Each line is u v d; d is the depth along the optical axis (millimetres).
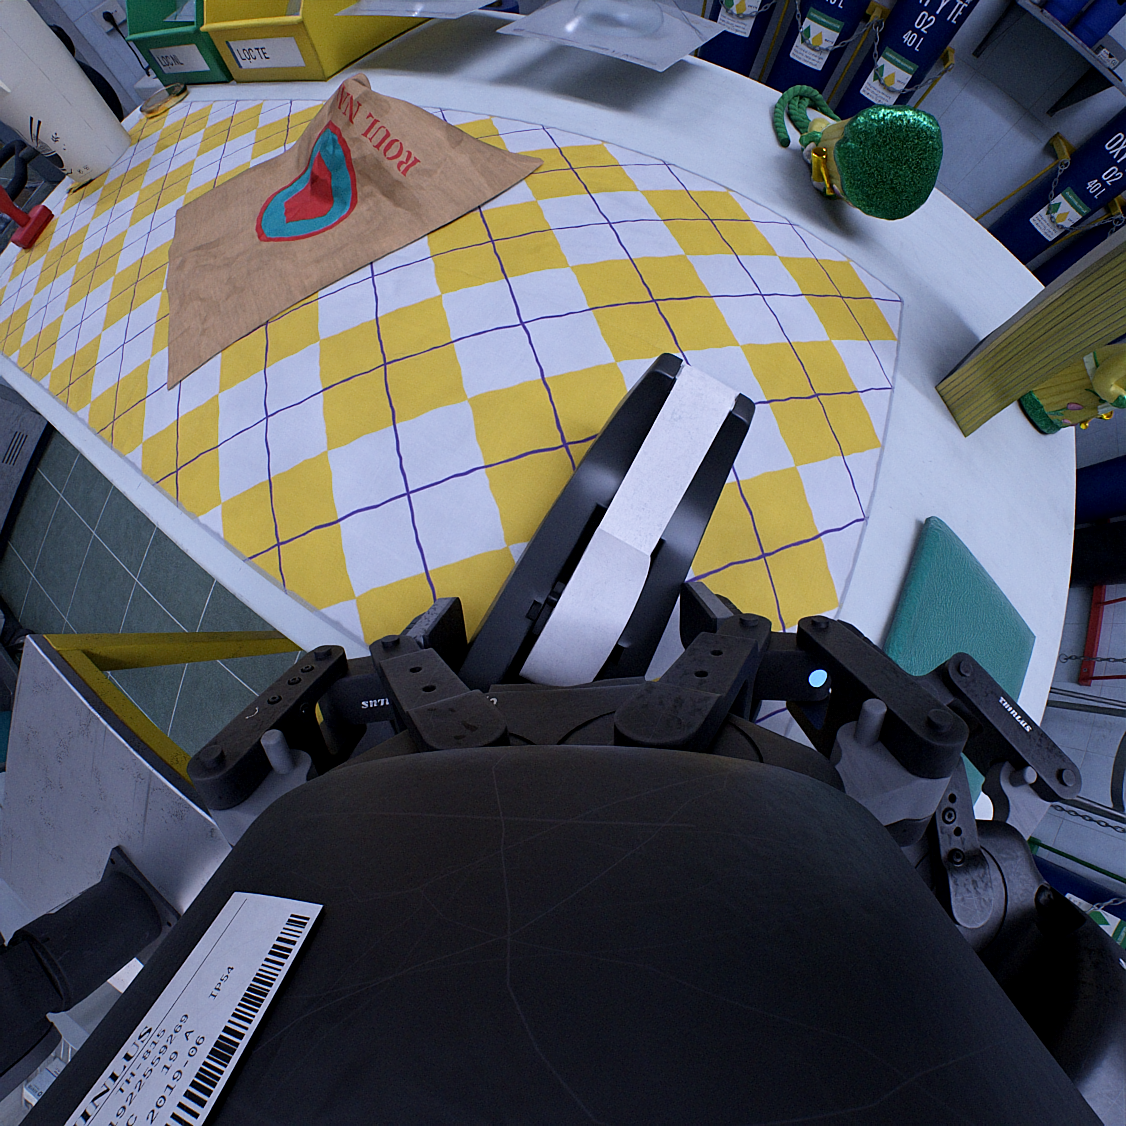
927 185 149
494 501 186
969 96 602
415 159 171
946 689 93
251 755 60
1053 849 654
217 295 180
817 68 711
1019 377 147
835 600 191
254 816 52
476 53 230
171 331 184
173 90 205
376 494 184
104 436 177
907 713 56
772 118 237
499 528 185
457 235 199
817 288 210
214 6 147
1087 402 166
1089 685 793
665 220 208
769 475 194
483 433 189
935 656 180
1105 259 77
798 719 96
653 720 56
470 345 192
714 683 68
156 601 1015
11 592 952
